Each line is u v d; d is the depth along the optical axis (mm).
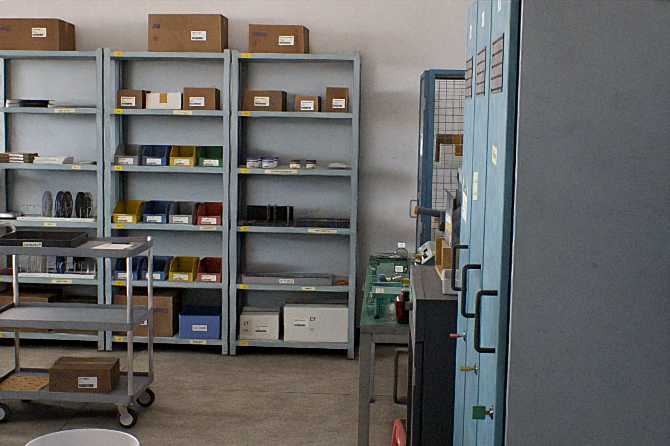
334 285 5986
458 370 2406
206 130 6314
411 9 6160
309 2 6190
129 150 6186
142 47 6280
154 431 4560
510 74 1564
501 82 1629
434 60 6185
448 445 2626
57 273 6230
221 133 6311
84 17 6280
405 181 6278
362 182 6294
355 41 6200
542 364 1593
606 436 1600
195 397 5126
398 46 6189
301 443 4435
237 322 6410
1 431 4506
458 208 2883
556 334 1586
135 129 6339
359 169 6246
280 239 6363
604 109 1543
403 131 6244
